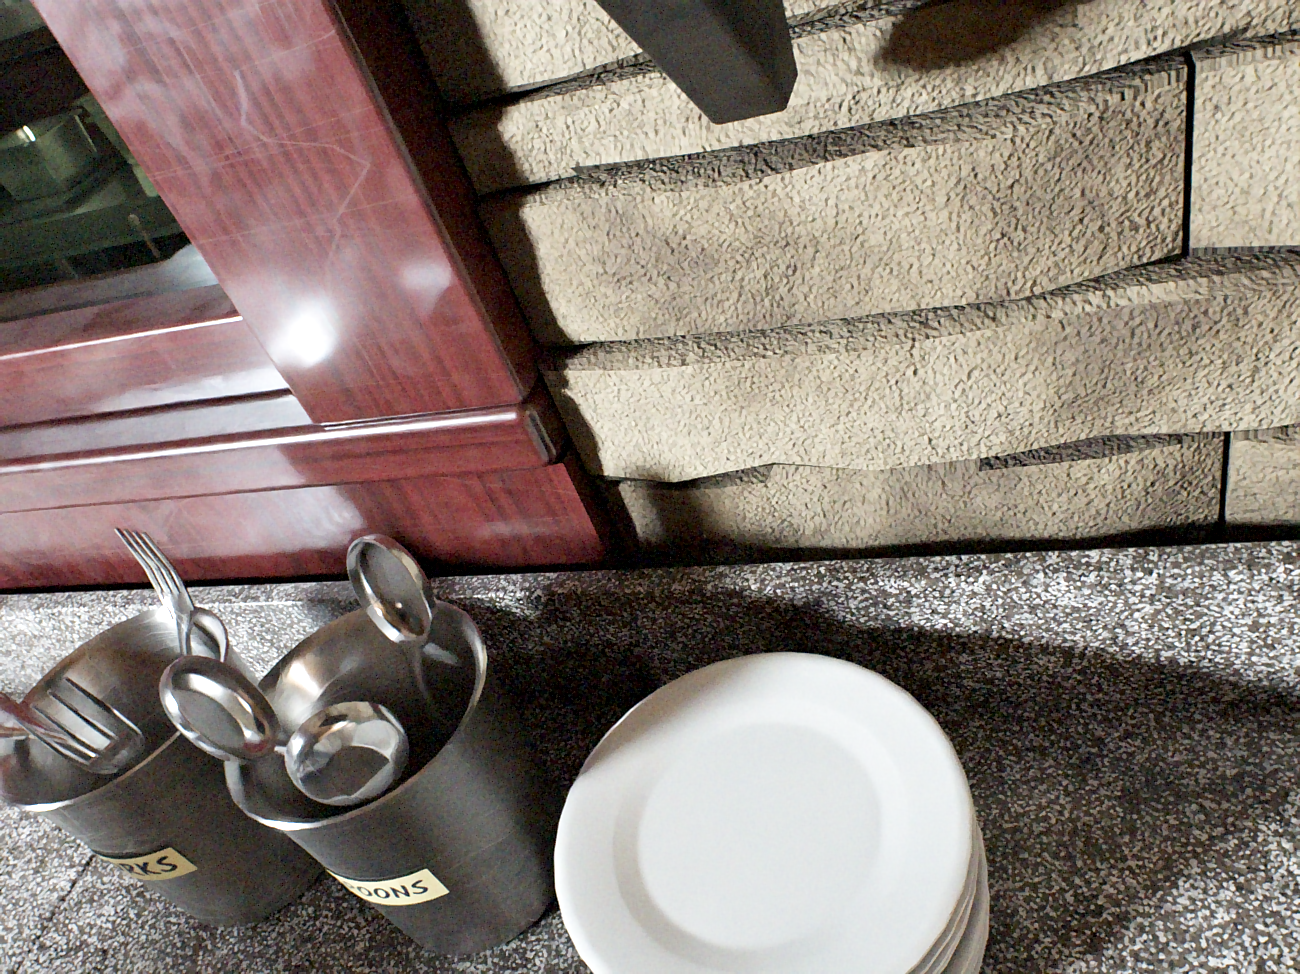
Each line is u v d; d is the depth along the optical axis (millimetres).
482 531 527
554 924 465
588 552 520
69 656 505
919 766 387
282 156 387
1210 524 439
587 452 489
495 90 389
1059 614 432
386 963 475
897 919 345
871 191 363
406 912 434
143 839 453
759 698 436
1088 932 394
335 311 436
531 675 558
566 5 356
